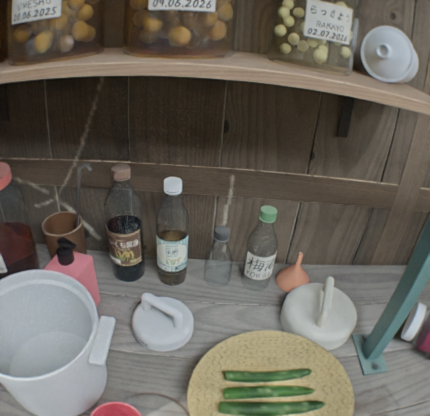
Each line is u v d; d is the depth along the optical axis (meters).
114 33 0.577
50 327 0.586
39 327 0.573
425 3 0.503
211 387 0.524
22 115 0.659
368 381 0.544
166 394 0.520
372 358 0.582
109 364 0.560
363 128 0.670
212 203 0.773
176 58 0.426
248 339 0.602
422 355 0.584
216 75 0.393
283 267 0.842
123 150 0.709
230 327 0.667
